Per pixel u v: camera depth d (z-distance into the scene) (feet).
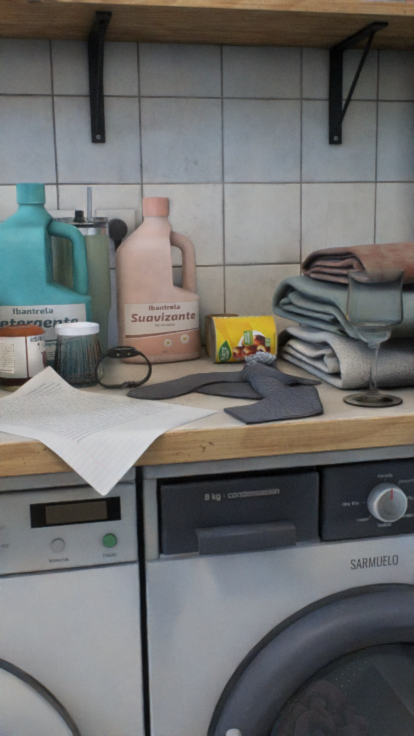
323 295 3.747
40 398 3.462
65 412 3.174
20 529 3.006
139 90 4.569
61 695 3.170
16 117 4.454
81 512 3.041
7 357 3.588
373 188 4.965
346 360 3.514
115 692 3.217
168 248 4.213
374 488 3.280
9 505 2.981
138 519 3.328
